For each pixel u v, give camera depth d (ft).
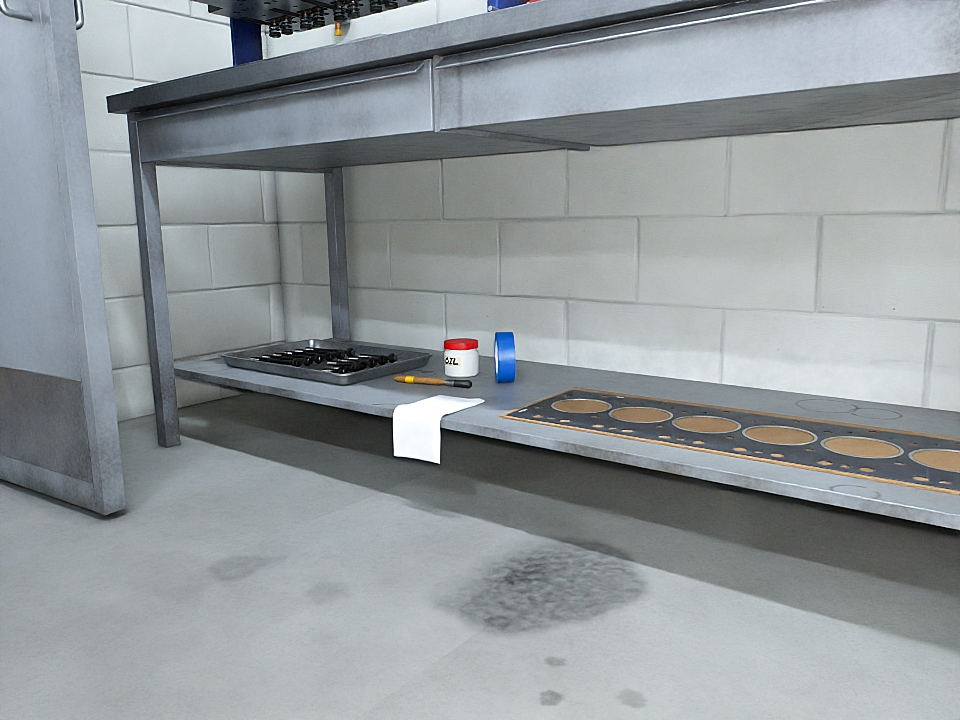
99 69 6.816
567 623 3.503
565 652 3.270
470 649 3.305
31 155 4.597
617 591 3.793
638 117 3.886
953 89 3.163
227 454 6.150
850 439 3.979
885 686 2.997
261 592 3.847
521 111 3.778
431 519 4.745
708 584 3.848
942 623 3.447
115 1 6.884
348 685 3.064
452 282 7.093
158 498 5.191
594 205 6.083
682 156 5.588
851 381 5.114
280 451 6.206
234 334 8.178
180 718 2.878
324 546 4.378
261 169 6.841
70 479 4.949
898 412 4.547
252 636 3.439
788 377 5.362
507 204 6.585
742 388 5.243
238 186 8.049
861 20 2.830
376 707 2.923
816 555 4.153
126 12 6.959
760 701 2.918
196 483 5.477
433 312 7.290
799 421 4.326
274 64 4.683
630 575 3.959
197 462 5.958
